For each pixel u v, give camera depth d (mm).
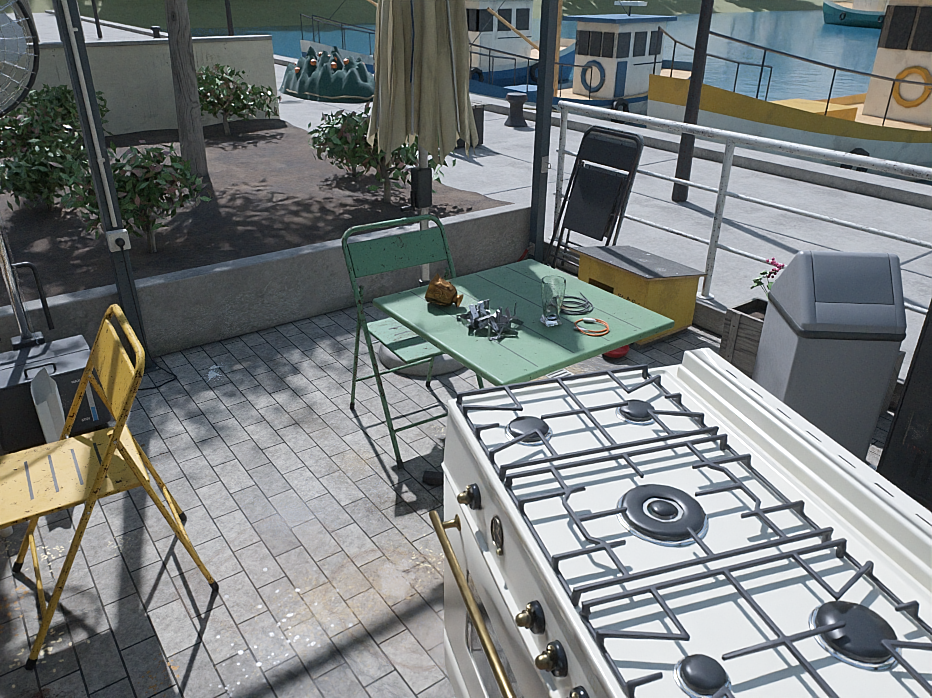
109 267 3901
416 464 2834
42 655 2024
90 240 4359
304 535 2468
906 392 2562
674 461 1353
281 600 2210
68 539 2441
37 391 2773
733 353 3504
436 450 2920
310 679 1962
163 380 3408
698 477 1310
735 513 1222
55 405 2601
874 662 948
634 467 1280
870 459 2888
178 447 2924
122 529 2488
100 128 2997
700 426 1460
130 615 2153
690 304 3812
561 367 2044
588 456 1365
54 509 1897
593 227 4319
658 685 922
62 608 2175
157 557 2369
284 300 3909
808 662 916
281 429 3046
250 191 5290
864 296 2491
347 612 2170
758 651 937
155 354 3599
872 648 958
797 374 2565
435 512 1544
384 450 2917
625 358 3644
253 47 7663
